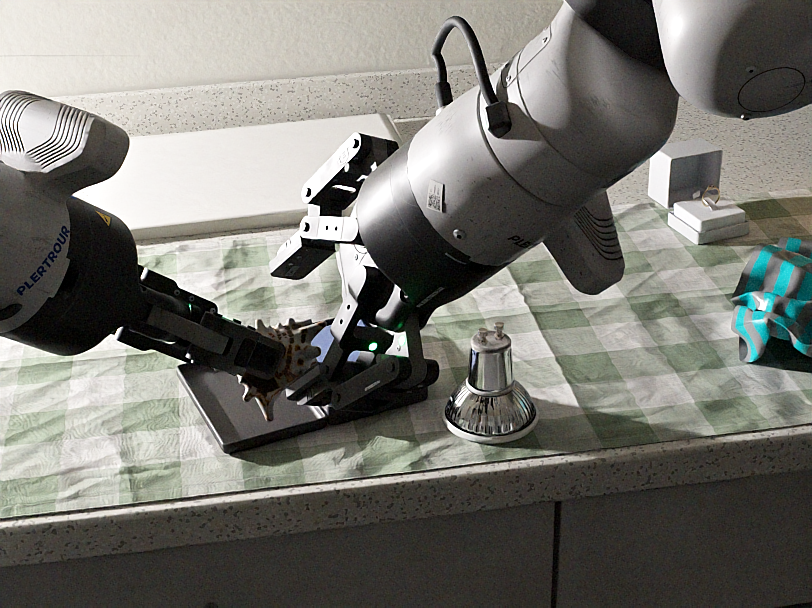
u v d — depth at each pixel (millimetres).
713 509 887
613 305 986
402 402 865
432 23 1329
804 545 917
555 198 548
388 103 1346
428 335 953
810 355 883
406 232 588
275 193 1162
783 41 443
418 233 584
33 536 769
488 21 1338
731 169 1219
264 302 1005
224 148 1261
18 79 1285
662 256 1059
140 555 826
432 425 849
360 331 661
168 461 820
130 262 617
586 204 619
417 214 580
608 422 848
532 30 1350
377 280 636
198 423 857
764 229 1100
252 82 1318
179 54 1301
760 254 966
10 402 885
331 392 683
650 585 910
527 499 818
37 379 911
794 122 1324
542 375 901
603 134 514
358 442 834
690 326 956
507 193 550
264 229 1125
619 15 509
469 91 572
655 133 523
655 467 823
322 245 708
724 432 835
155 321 632
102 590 834
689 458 824
